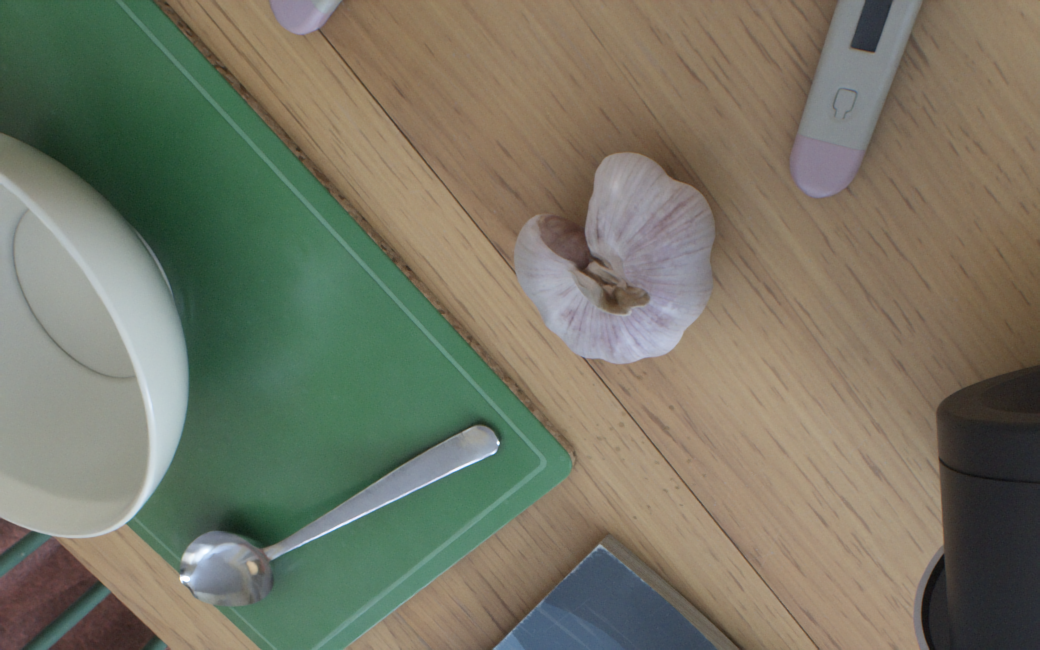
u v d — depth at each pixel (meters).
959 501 0.237
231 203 0.340
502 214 0.310
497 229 0.314
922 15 0.238
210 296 0.368
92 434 0.404
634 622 0.379
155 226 0.358
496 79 0.286
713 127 0.271
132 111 0.333
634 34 0.265
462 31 0.281
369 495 0.387
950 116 0.248
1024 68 0.236
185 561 0.453
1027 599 0.224
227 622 0.500
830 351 0.296
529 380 0.343
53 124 0.349
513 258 0.318
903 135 0.255
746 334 0.303
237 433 0.407
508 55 0.280
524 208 0.306
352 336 0.354
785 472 0.327
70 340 0.401
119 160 0.347
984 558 0.232
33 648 0.766
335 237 0.332
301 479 0.408
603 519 0.368
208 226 0.349
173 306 0.339
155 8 0.307
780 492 0.332
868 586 0.341
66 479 0.401
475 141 0.299
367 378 0.363
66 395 0.407
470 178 0.307
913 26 0.240
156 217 0.356
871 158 0.261
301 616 0.464
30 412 0.407
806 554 0.343
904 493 0.315
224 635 0.508
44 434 0.407
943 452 0.241
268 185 0.330
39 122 0.350
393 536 0.408
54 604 0.855
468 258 0.324
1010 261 0.263
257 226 0.341
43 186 0.294
